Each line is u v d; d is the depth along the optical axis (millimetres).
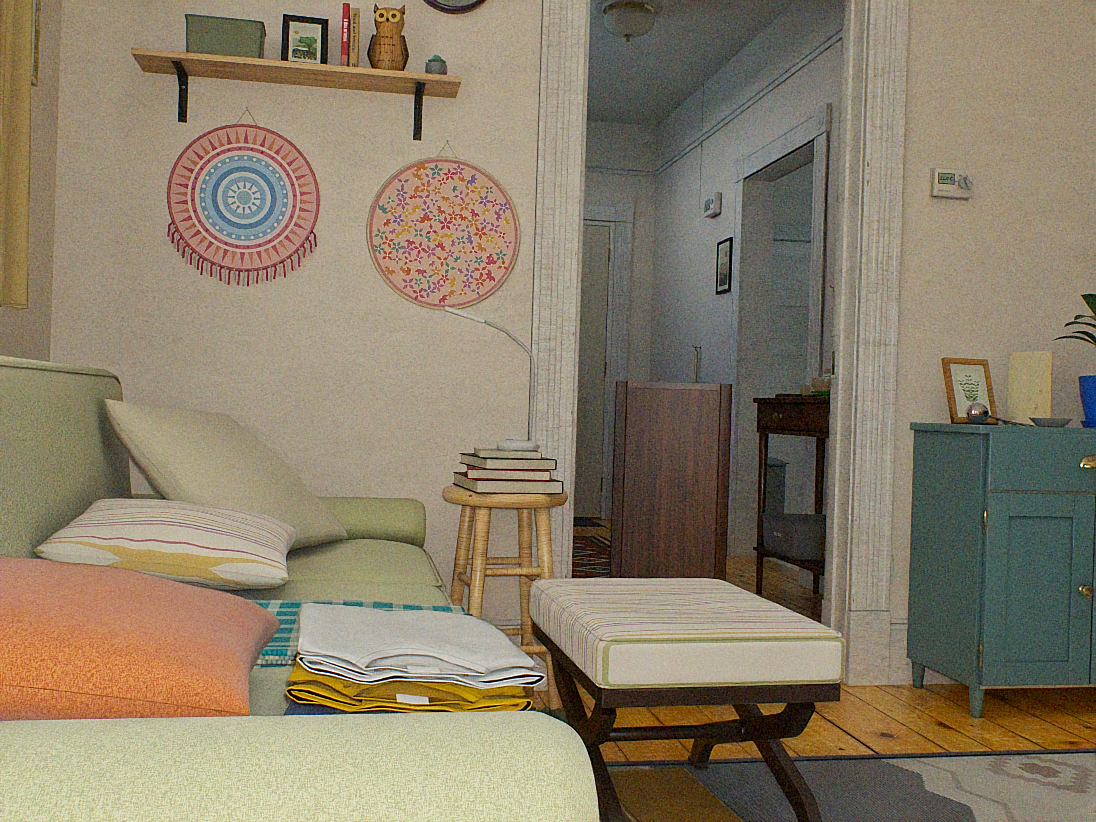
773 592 4600
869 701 2883
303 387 2788
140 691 870
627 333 7452
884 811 2064
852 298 3085
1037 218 3165
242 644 1005
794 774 1898
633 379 7484
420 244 2834
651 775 2129
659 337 7282
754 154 5580
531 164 2893
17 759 702
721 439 3193
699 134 6561
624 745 2435
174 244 2716
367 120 2814
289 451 2782
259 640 1116
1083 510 2768
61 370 1934
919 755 2413
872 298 3053
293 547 2250
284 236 2771
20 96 2125
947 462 2891
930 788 2201
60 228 2680
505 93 2879
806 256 7710
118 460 2235
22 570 1005
